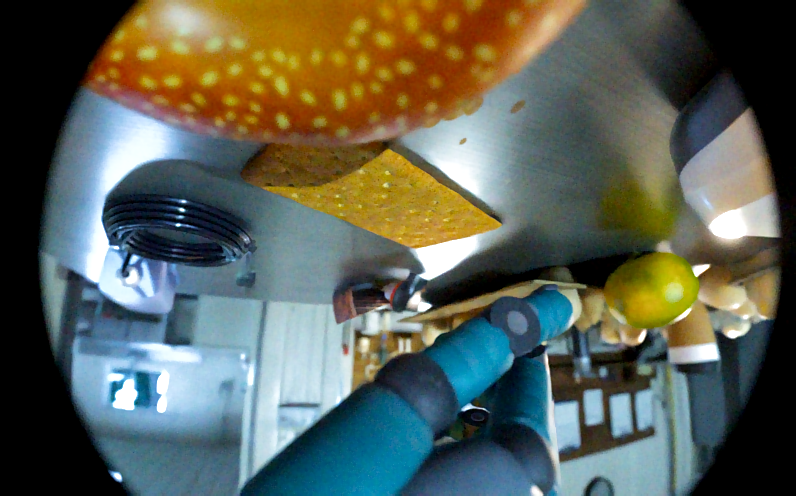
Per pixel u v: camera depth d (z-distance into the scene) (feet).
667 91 0.289
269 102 0.170
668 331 1.320
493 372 0.268
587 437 6.656
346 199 0.491
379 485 0.174
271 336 5.038
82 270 0.992
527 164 0.426
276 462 0.187
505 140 0.379
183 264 0.717
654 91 0.291
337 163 0.401
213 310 8.382
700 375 8.285
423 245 0.696
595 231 0.651
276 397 4.816
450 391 0.239
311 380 5.126
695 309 1.240
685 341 1.224
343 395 18.546
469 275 1.006
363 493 0.168
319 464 0.177
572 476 6.300
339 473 0.173
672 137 0.304
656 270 0.671
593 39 0.244
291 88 0.165
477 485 0.182
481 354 0.265
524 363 0.327
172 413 15.049
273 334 5.058
